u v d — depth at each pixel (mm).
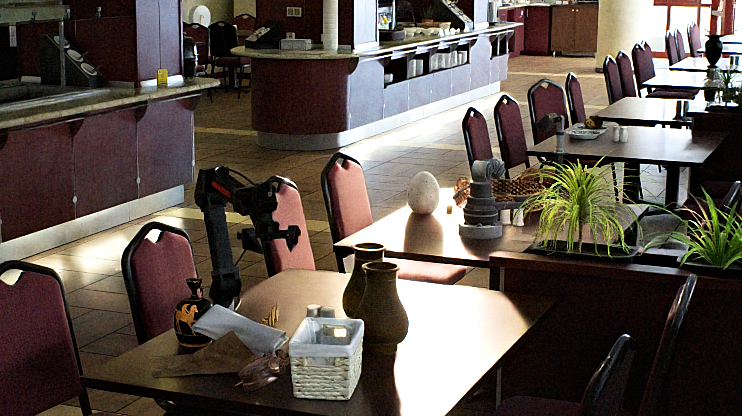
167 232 4225
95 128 7981
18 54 8779
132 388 3195
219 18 17820
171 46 8828
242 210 3462
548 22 21924
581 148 7047
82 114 7703
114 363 3357
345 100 11673
